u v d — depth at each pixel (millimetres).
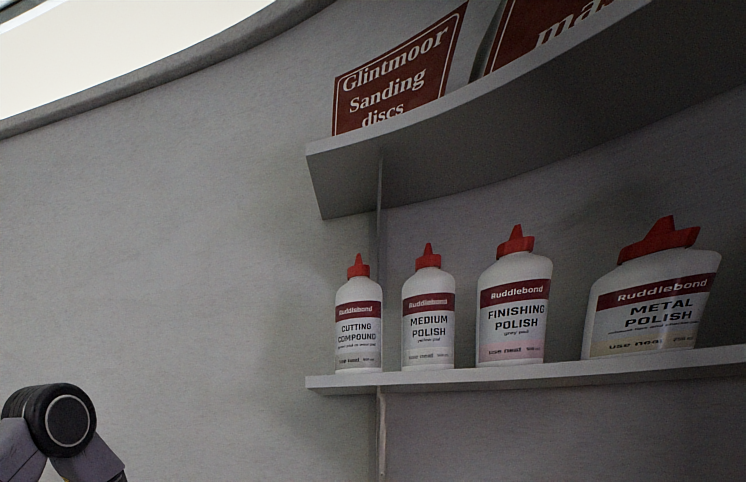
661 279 627
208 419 1031
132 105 1083
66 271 1175
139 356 1097
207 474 1036
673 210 749
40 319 1214
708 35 646
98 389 1148
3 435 465
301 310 941
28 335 1232
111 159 1111
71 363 1178
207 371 1028
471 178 785
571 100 664
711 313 738
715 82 723
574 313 773
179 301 1050
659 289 627
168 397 1069
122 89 1064
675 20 609
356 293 746
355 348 749
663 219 649
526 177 796
